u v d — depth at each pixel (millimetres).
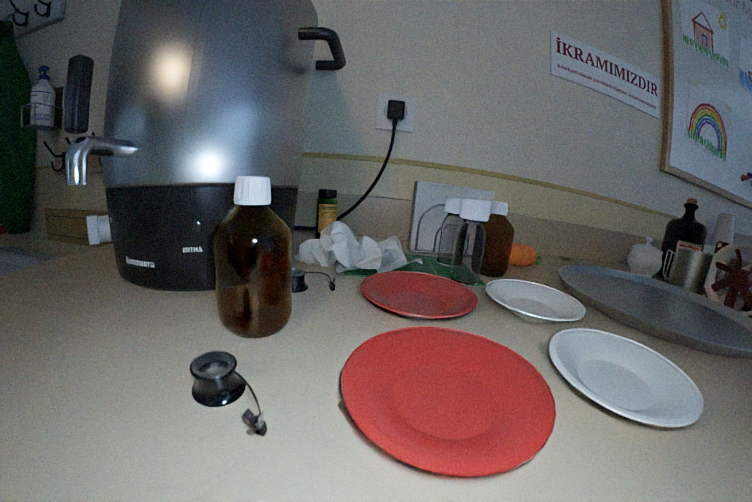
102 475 53
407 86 513
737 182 515
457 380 140
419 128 535
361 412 98
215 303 205
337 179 563
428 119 530
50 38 420
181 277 208
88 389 84
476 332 205
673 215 565
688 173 515
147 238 189
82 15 413
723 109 457
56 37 422
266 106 217
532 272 410
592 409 113
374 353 145
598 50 462
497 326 217
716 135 481
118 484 52
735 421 77
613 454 81
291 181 282
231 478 71
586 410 113
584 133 525
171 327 157
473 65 497
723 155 495
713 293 293
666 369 119
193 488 62
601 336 167
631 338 191
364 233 575
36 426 55
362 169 557
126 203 178
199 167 190
